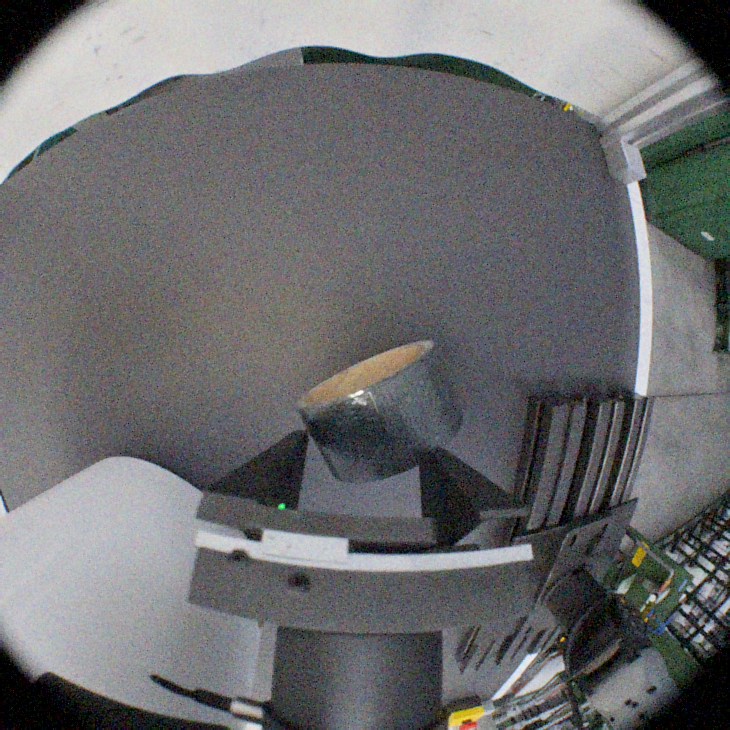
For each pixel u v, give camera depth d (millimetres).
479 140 216
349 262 227
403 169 218
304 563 70
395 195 221
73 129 524
